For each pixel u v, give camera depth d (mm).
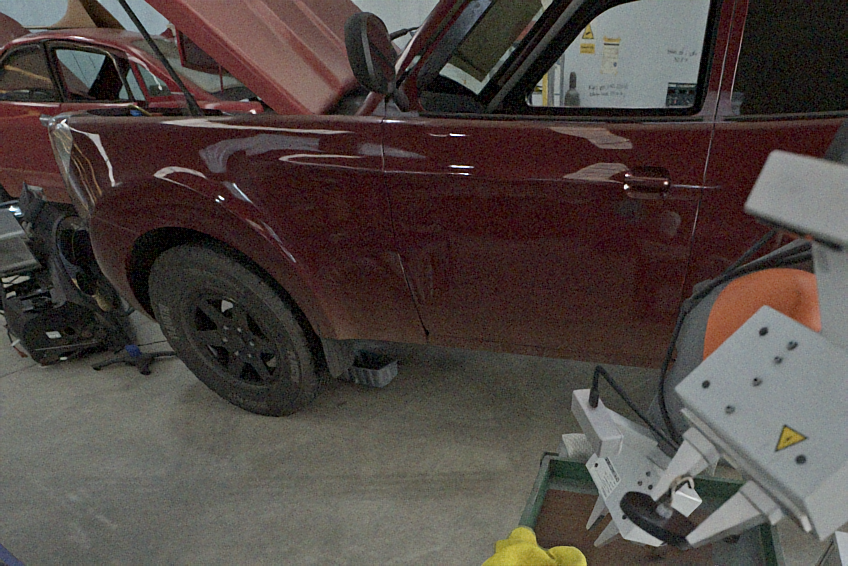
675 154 1554
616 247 1729
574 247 1755
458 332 2099
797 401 293
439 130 1644
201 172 1854
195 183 1867
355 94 2025
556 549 722
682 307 514
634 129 1551
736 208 1597
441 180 1706
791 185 233
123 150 1868
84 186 1968
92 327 2899
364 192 1788
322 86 1831
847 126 220
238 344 2332
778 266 457
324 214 1870
